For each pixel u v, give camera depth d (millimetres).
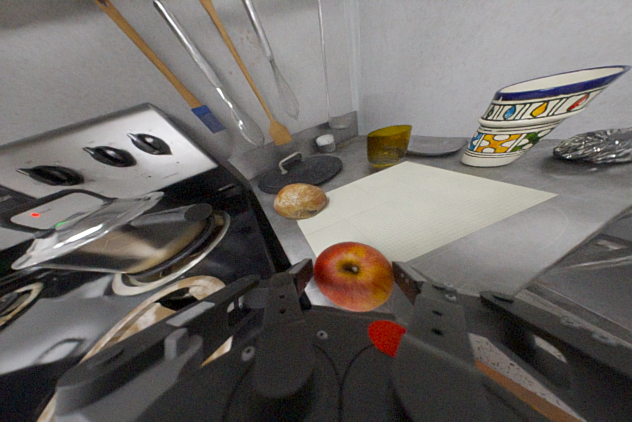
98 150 247
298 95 394
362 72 400
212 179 375
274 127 371
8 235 278
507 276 113
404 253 149
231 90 331
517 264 117
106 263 184
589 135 168
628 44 159
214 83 273
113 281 244
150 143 269
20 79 223
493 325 50
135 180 305
